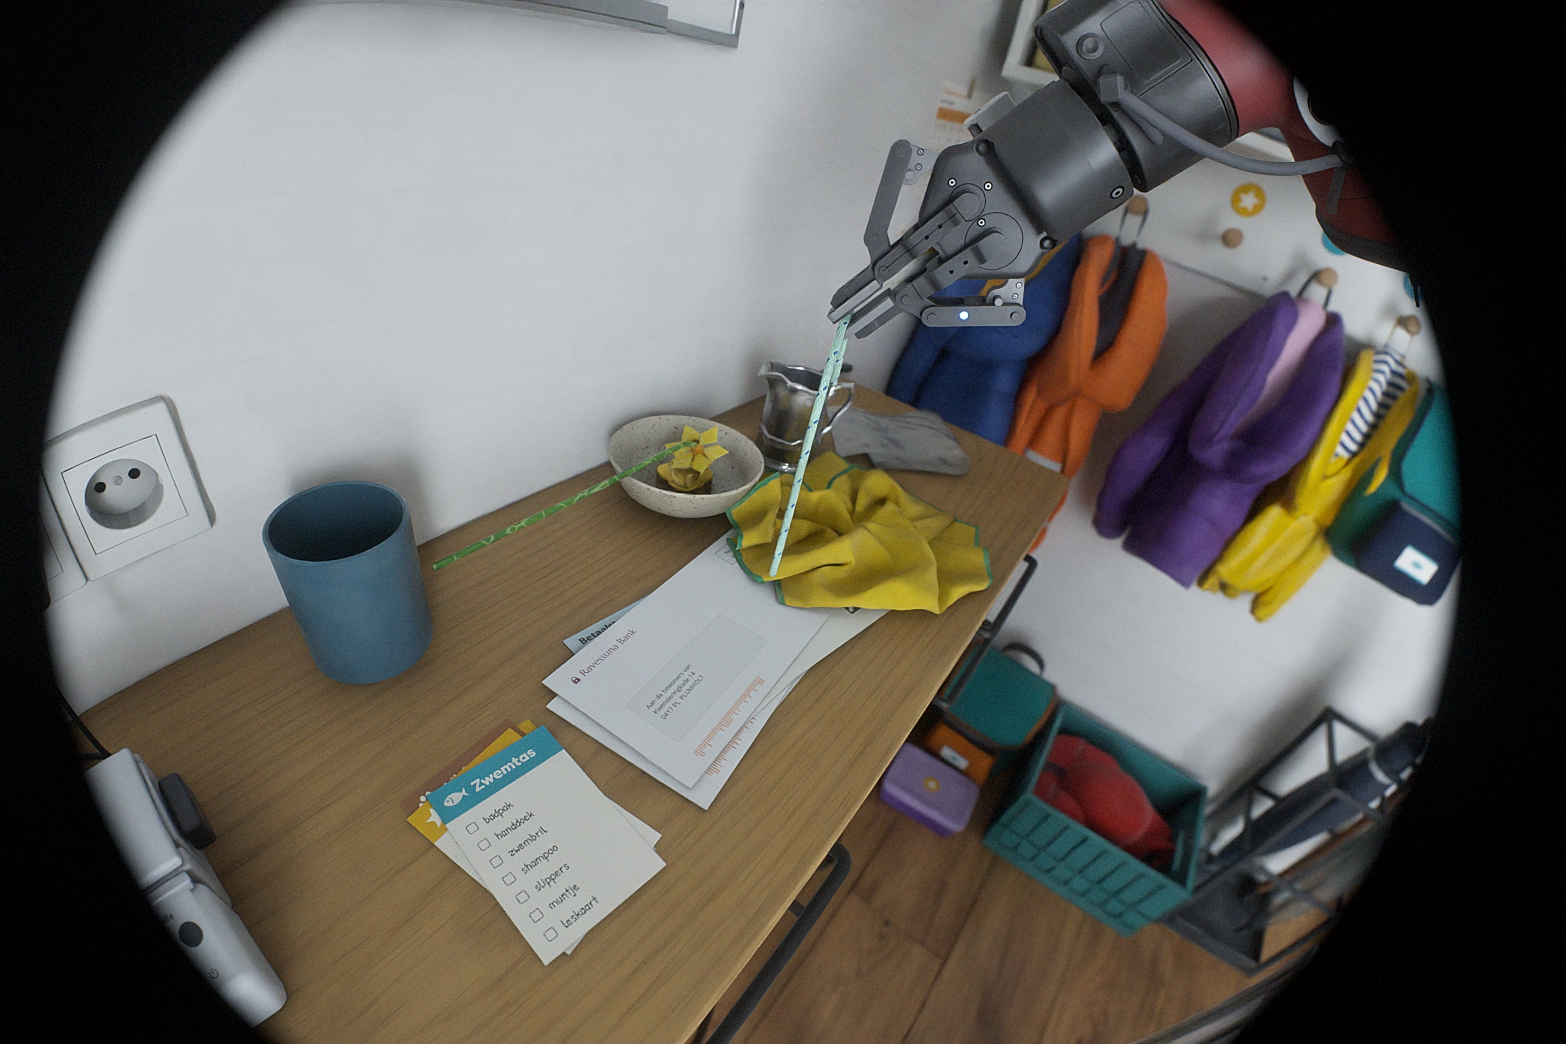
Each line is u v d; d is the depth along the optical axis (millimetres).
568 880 276
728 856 301
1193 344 883
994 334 894
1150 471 916
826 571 466
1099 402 870
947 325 360
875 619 452
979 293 896
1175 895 951
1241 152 686
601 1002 239
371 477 384
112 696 292
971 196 311
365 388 352
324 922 240
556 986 241
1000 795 1276
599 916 266
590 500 516
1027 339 875
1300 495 704
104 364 232
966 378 986
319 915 241
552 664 376
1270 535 810
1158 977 990
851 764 355
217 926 191
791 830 317
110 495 265
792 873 299
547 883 273
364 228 306
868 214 732
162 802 220
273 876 249
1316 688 951
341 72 255
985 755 1201
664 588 439
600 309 473
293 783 286
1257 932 1042
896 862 1125
